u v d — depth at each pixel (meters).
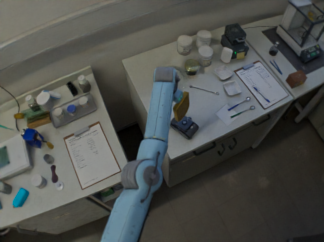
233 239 1.759
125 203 0.614
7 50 1.038
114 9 1.160
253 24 1.692
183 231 1.815
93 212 1.567
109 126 1.293
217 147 1.527
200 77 1.441
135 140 2.229
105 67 1.543
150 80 1.438
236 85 1.391
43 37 1.093
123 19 1.239
